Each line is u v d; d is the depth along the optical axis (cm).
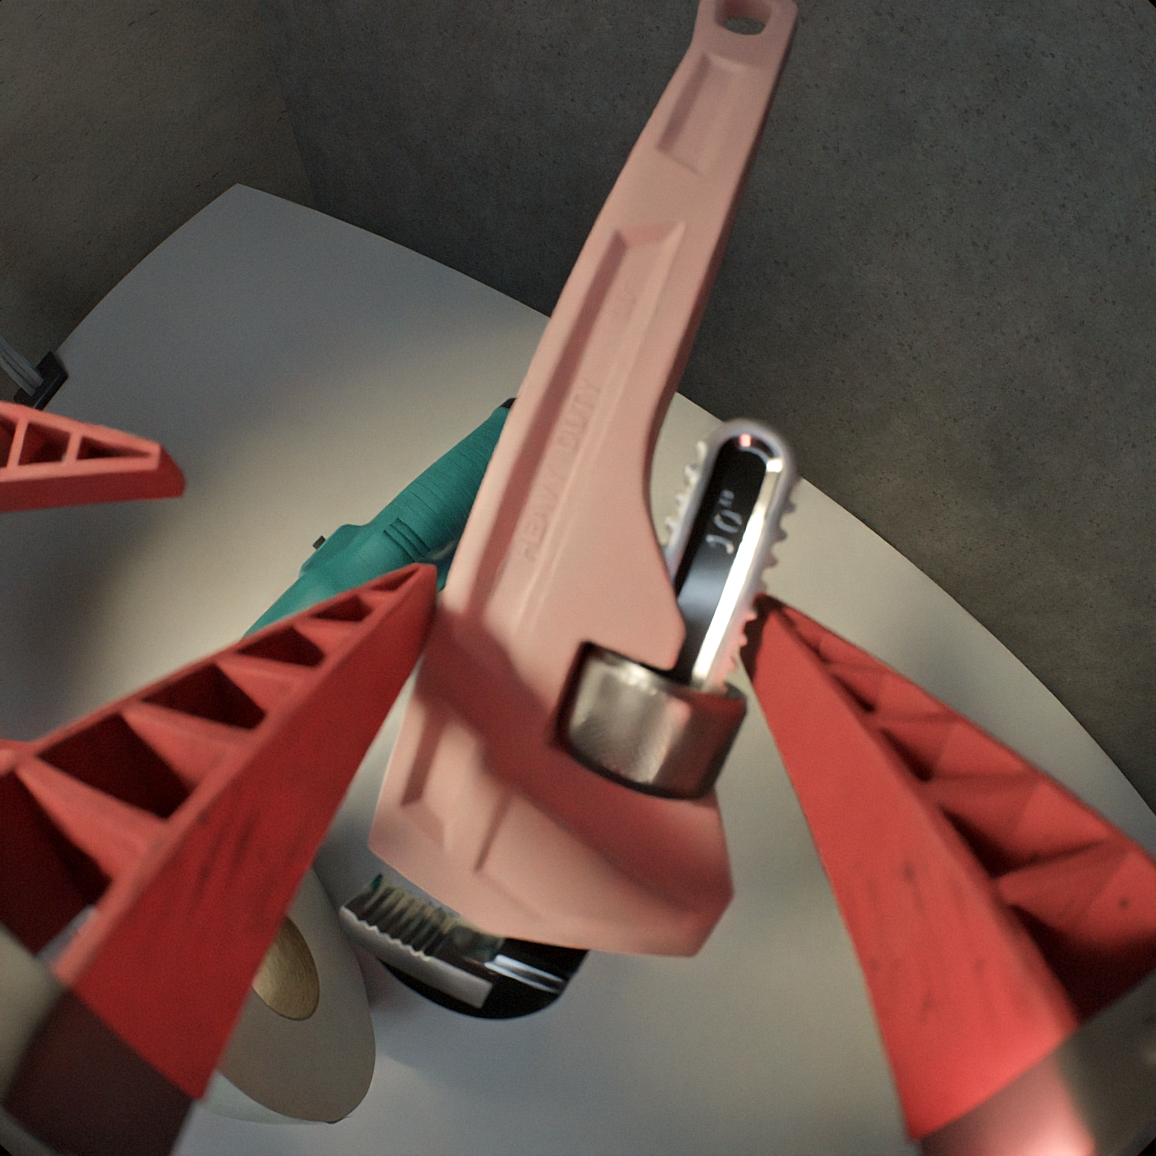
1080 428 25.7
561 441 9.0
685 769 7.9
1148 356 17.7
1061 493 30.6
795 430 47.7
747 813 26.0
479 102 34.4
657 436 9.6
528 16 24.6
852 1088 20.2
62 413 31.4
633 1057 21.5
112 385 32.2
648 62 24.8
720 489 8.6
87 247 34.7
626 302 8.8
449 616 8.9
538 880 8.8
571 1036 21.8
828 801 5.6
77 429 6.1
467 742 9.2
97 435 6.2
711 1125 19.7
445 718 9.2
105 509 29.1
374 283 35.3
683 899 8.2
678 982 23.0
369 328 33.9
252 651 6.0
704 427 32.6
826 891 24.7
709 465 8.6
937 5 11.1
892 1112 19.0
